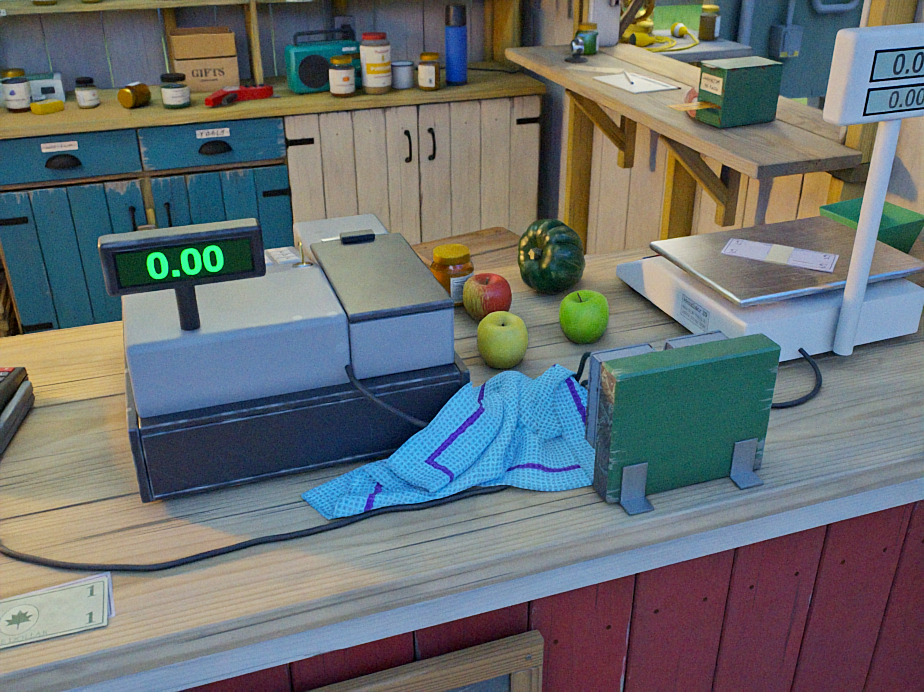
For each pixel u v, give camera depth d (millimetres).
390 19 3480
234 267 960
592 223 3233
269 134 2971
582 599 1114
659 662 1218
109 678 845
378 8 3448
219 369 988
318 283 1087
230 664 951
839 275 1289
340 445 1058
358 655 1032
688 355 978
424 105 3104
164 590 898
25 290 2933
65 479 1061
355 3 3412
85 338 1375
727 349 990
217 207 3022
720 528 1113
